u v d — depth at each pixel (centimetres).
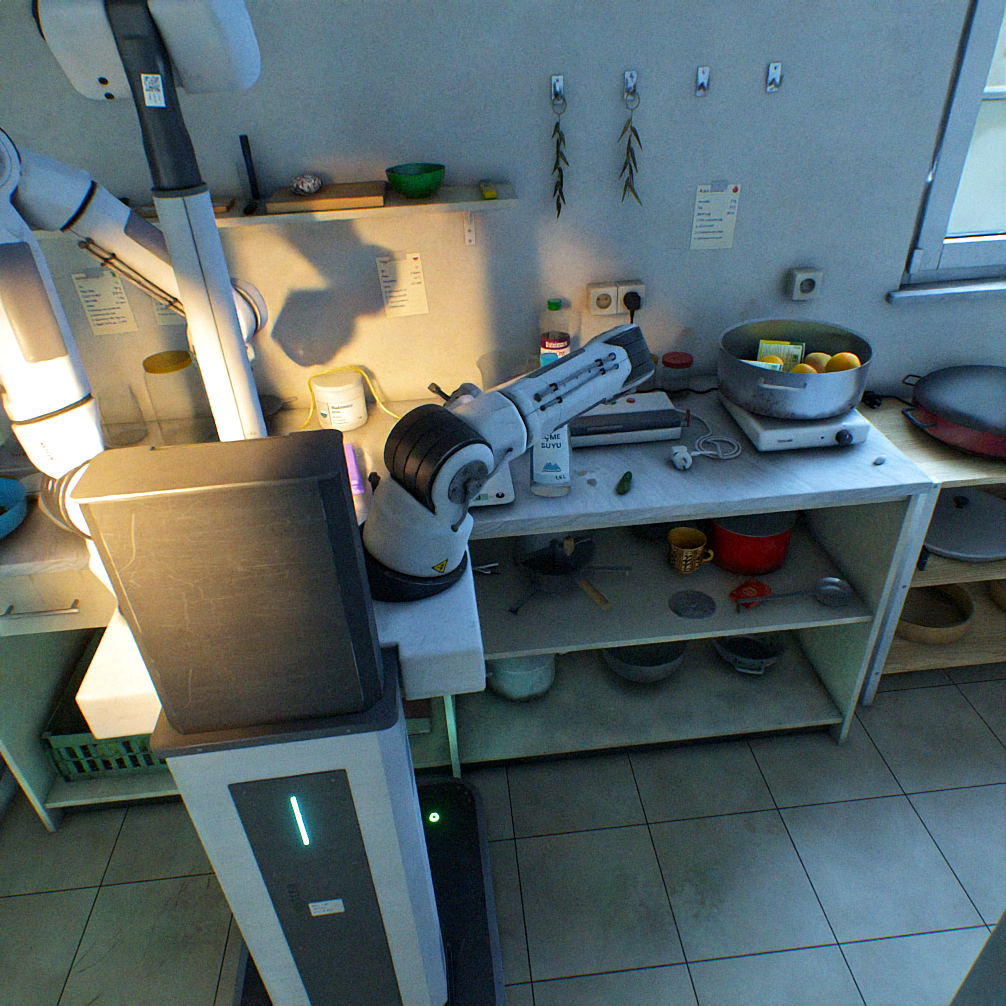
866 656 189.9
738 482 161.5
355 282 184.5
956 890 174.0
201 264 76.8
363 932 113.8
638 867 181.9
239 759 90.8
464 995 135.9
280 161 168.6
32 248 89.4
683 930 169.2
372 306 188.0
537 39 160.6
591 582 198.7
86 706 95.7
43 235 155.5
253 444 79.0
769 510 163.6
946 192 189.3
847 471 163.2
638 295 185.7
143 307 182.9
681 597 192.0
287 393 198.3
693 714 206.8
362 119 165.6
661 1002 157.4
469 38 159.4
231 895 106.2
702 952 165.2
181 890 182.0
